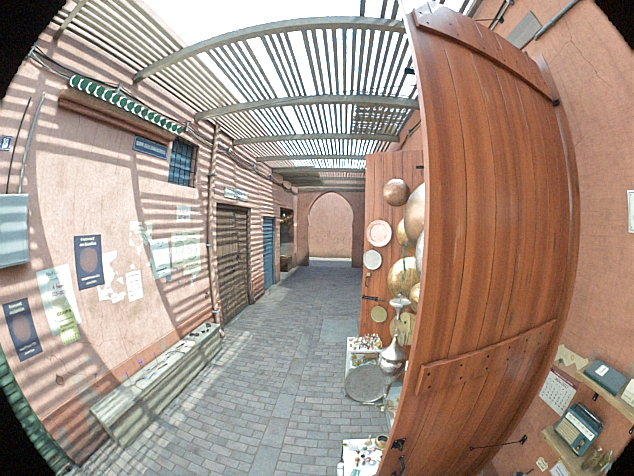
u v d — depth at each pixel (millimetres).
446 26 377
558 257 524
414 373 473
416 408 491
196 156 2676
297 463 1212
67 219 830
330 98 2281
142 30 661
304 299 5602
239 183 4134
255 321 4107
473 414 541
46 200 585
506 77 434
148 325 1788
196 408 1639
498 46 421
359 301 5542
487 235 461
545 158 477
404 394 480
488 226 459
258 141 3602
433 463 563
